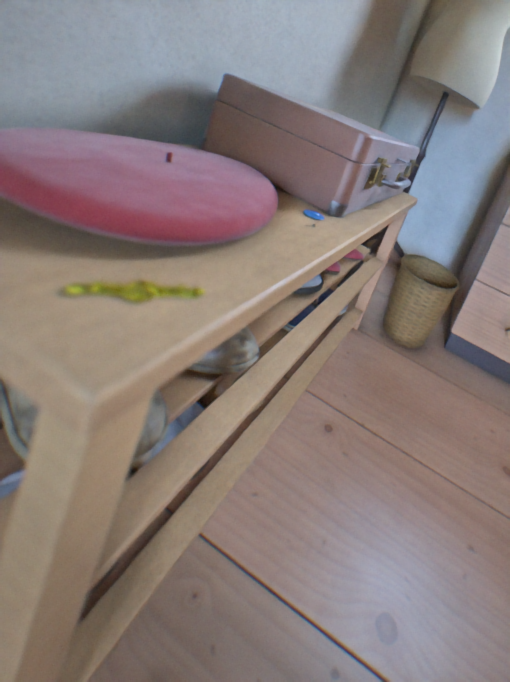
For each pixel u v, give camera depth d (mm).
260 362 440
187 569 396
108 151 288
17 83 346
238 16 566
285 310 561
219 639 357
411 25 1372
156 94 489
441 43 1051
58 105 386
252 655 356
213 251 282
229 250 293
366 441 644
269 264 298
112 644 293
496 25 1115
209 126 536
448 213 1504
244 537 443
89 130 426
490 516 602
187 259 257
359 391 754
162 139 528
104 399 145
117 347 167
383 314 1101
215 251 283
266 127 511
